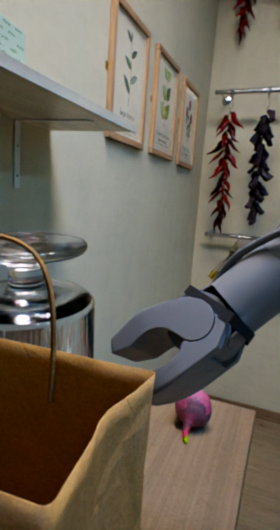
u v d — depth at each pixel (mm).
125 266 1543
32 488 314
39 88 593
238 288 391
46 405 302
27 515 152
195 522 563
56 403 298
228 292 394
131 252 1584
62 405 296
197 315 390
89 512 201
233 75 2420
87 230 1221
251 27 2360
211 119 2492
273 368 2523
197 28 2067
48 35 942
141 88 1464
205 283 2617
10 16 824
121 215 1449
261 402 2574
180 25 1813
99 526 221
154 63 1577
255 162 2166
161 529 547
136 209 1580
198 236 2600
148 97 1560
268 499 1898
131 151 1466
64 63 1013
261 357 2542
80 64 1082
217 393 2672
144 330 411
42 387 301
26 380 306
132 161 1486
